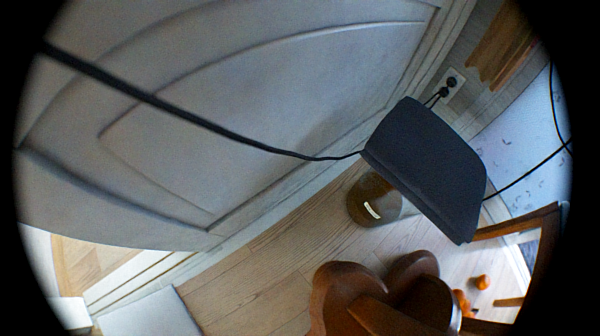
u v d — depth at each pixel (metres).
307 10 0.118
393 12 0.173
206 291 0.396
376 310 0.234
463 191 0.197
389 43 0.224
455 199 0.193
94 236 0.113
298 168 0.412
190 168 0.172
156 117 0.105
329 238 0.485
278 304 0.394
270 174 0.329
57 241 0.330
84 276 0.321
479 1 0.189
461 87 0.411
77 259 0.344
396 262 0.430
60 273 0.260
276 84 0.164
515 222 0.251
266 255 0.459
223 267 0.434
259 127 0.201
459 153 0.229
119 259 0.395
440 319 0.172
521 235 0.331
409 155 0.222
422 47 0.309
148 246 0.211
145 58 0.075
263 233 0.487
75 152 0.070
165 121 0.113
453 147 0.233
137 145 0.108
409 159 0.219
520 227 0.230
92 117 0.069
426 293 0.265
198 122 0.093
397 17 0.187
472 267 0.404
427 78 0.436
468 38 0.295
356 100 0.320
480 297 0.335
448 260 0.432
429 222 0.502
